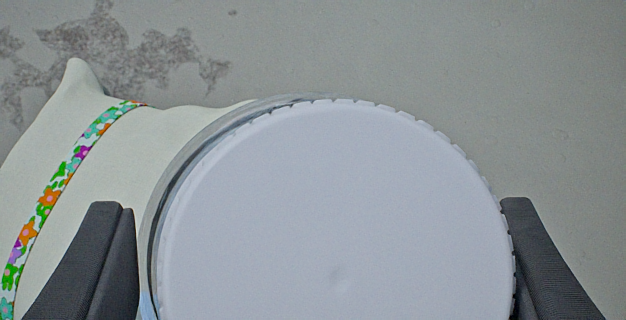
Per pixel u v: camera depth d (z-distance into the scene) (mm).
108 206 133
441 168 111
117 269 122
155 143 400
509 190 455
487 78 472
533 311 111
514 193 455
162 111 415
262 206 110
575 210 453
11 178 407
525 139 463
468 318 111
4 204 402
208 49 472
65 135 412
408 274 110
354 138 111
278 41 474
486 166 458
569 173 458
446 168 111
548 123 466
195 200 110
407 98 467
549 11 484
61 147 409
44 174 404
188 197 110
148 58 470
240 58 471
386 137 111
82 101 425
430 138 111
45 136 414
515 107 468
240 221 110
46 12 476
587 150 462
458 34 479
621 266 445
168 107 462
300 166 110
